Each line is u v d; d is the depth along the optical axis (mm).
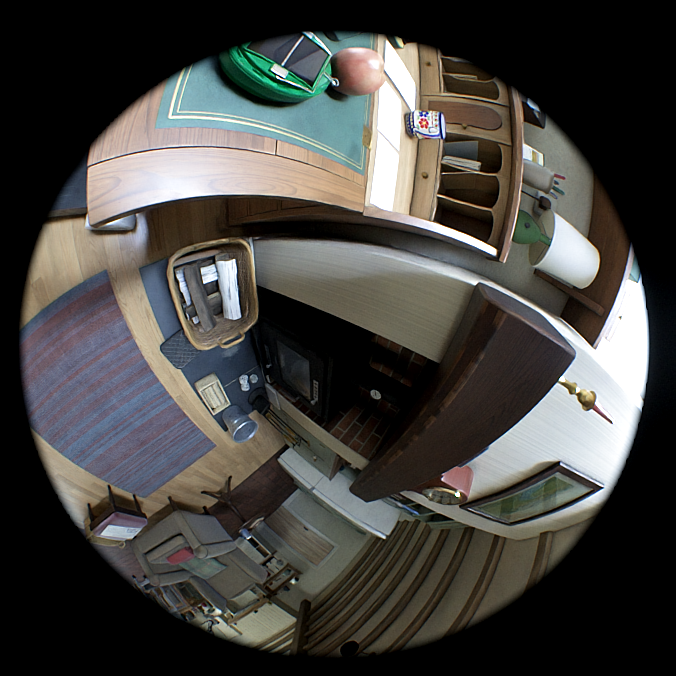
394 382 845
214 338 653
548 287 344
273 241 595
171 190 68
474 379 212
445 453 304
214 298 608
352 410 1239
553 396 215
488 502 426
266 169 117
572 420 169
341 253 455
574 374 162
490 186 282
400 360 944
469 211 376
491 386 196
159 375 638
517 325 145
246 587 530
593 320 151
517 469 324
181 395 783
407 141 246
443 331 378
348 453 1040
